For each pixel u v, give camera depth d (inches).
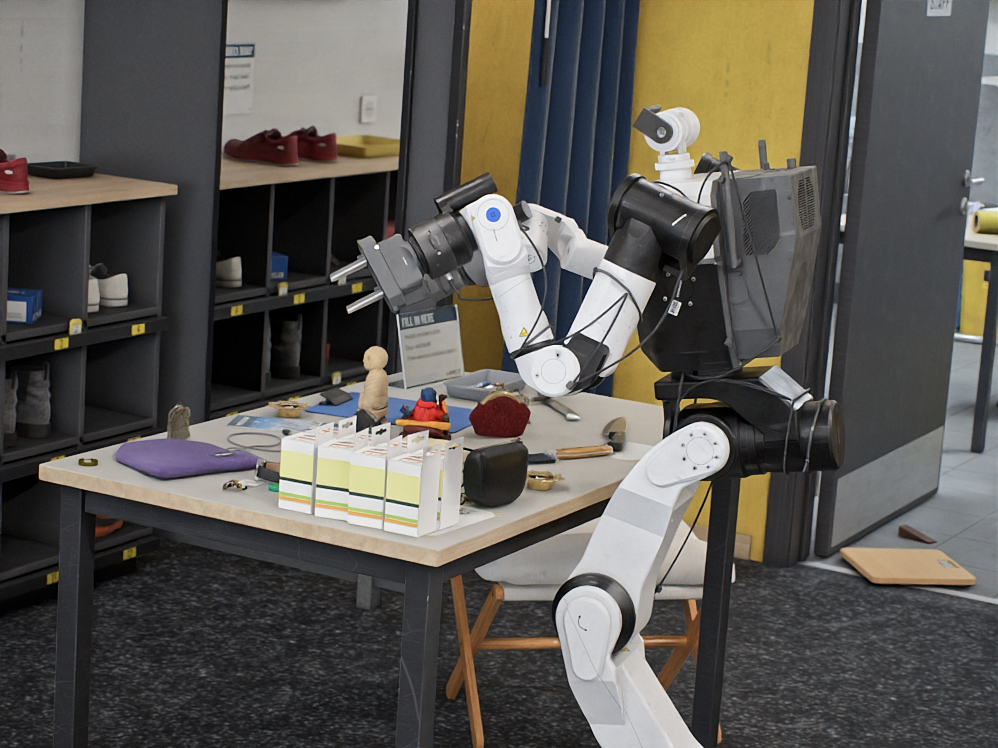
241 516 150.93
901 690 216.68
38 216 223.86
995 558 266.10
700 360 146.57
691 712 206.59
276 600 231.42
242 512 150.85
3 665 206.70
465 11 216.46
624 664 153.47
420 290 165.93
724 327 144.99
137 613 224.22
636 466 149.46
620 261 139.42
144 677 206.03
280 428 173.91
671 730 154.09
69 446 225.82
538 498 158.58
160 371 239.61
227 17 228.87
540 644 199.79
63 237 222.71
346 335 227.04
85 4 237.99
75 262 222.40
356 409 182.31
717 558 188.44
